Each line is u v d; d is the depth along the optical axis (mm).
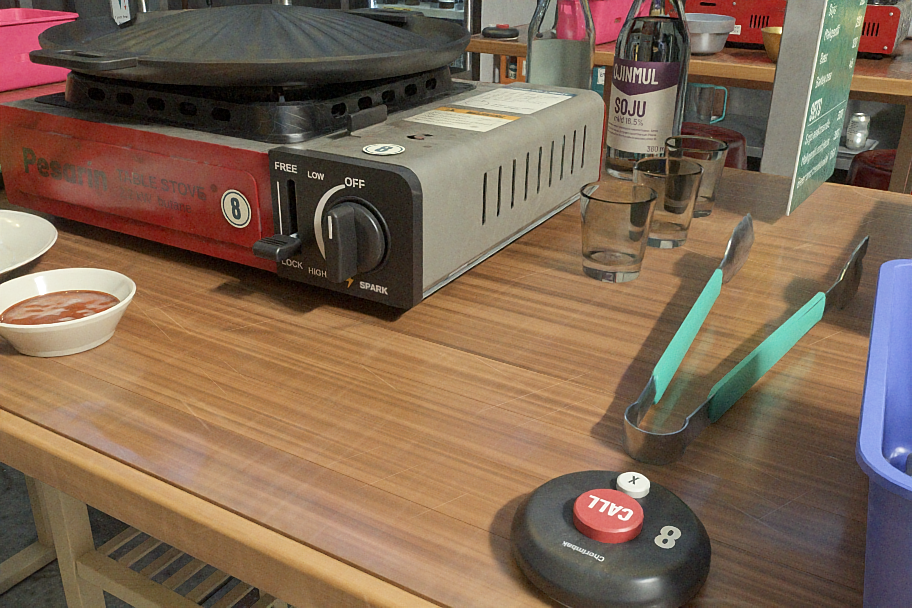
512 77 3703
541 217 632
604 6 1564
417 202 470
